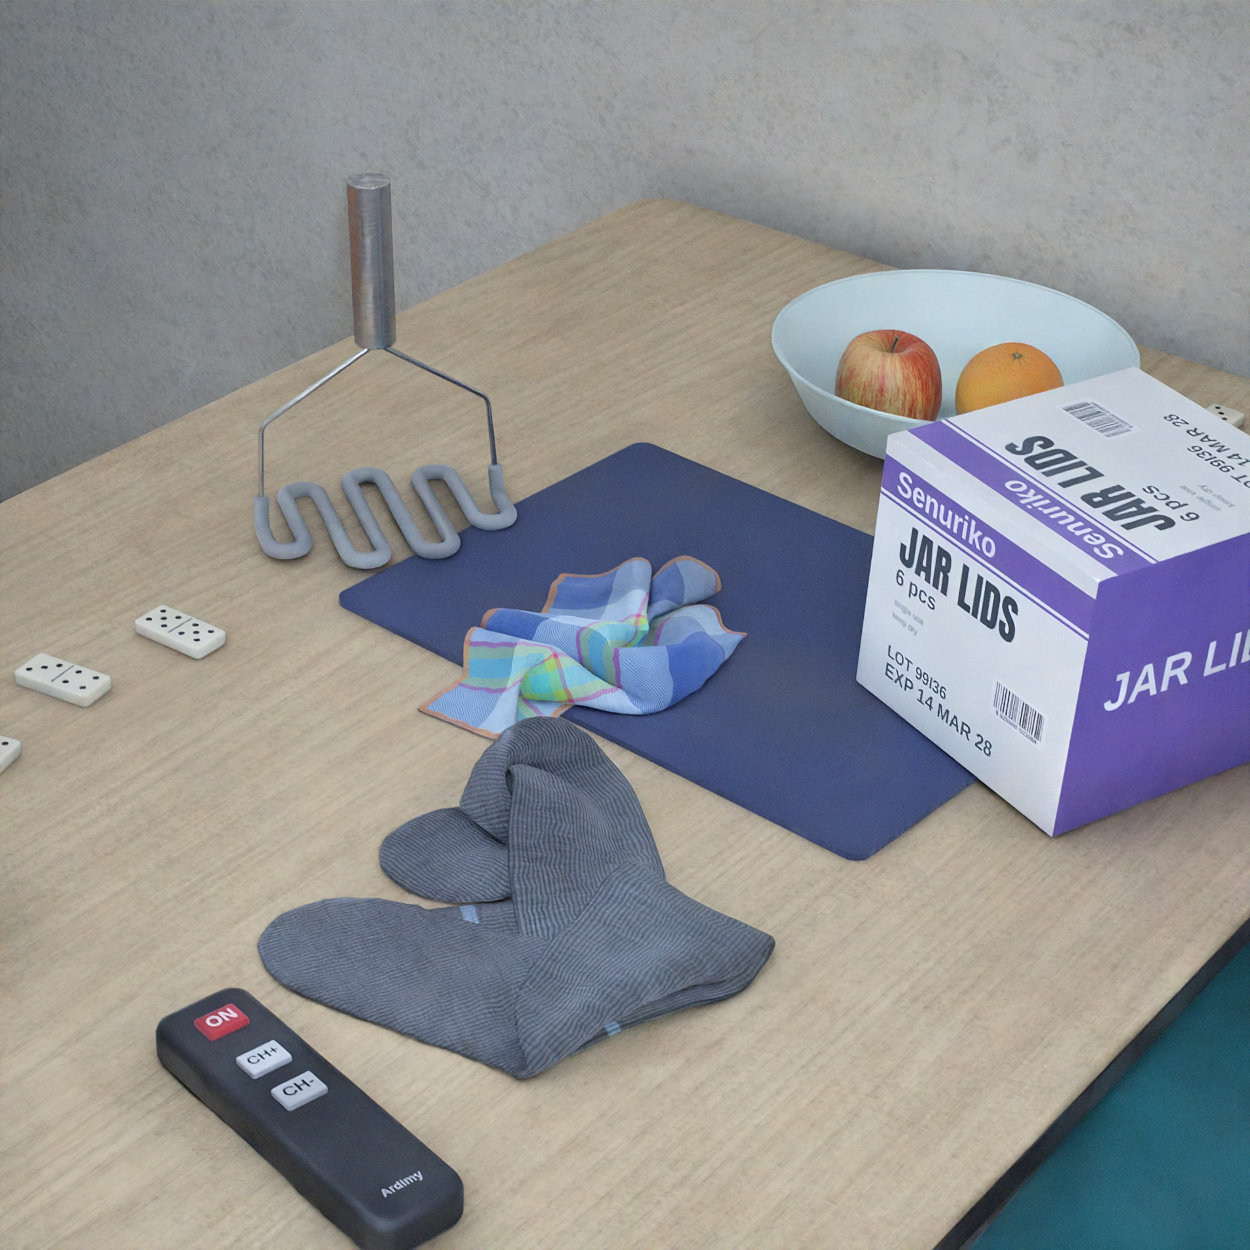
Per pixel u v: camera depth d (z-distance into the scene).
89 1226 1.118
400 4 2.203
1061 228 1.909
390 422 1.744
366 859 1.341
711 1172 1.158
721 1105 1.195
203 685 1.472
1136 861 1.361
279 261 2.408
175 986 1.253
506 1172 1.154
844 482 1.694
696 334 1.872
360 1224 1.101
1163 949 1.300
